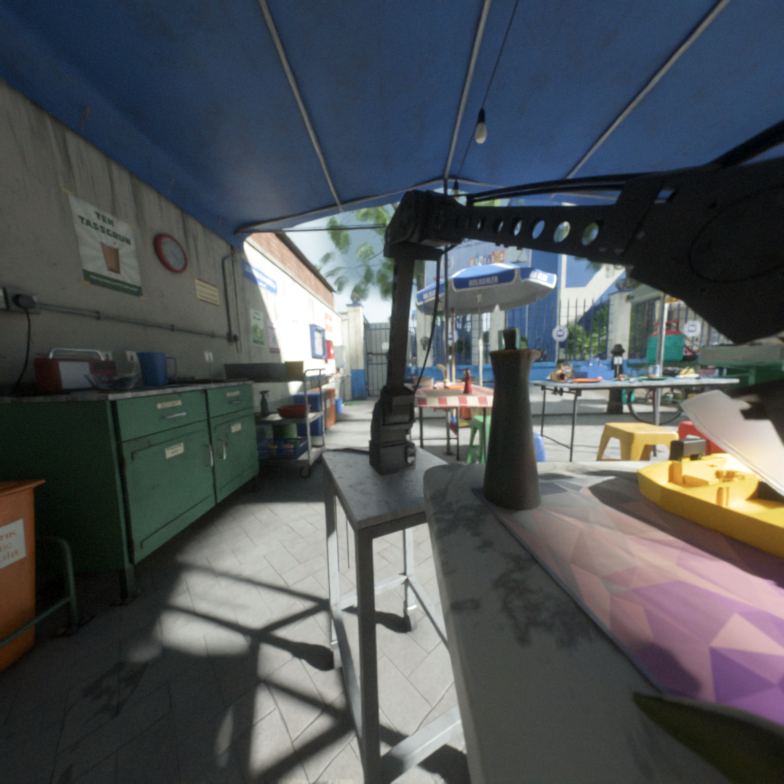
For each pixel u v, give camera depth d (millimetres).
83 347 1437
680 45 1516
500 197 351
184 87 1470
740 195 130
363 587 474
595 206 198
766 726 118
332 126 1845
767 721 120
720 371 4023
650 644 175
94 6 1185
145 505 1221
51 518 1144
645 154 2108
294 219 2697
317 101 1677
